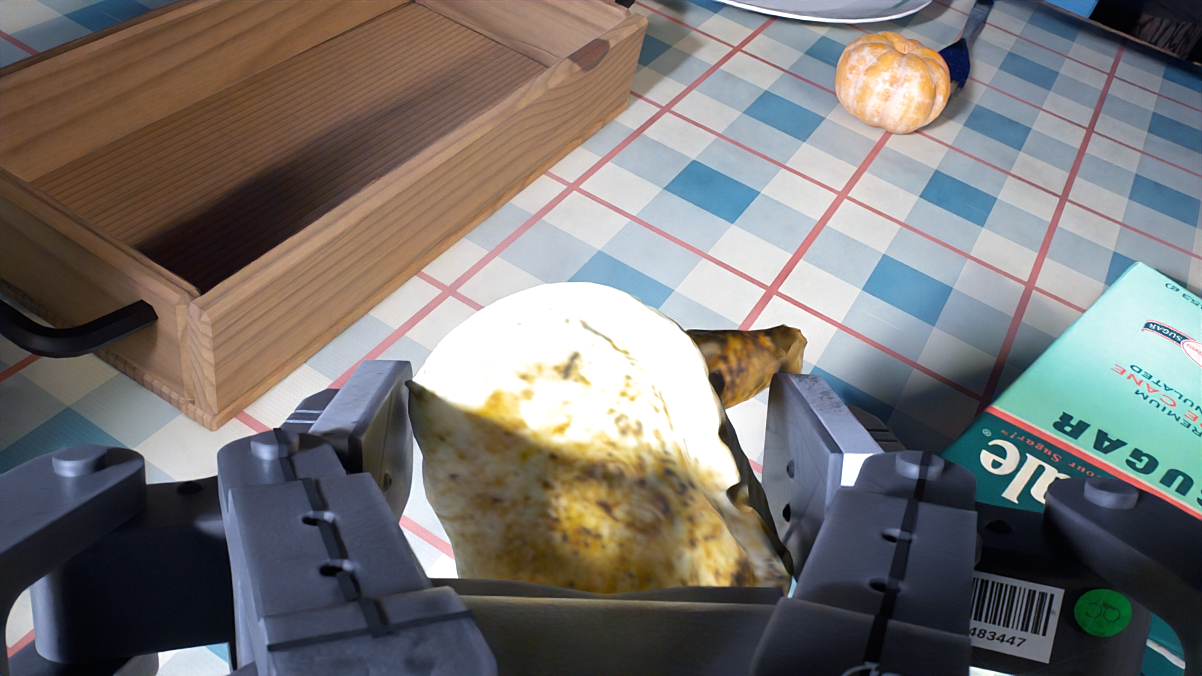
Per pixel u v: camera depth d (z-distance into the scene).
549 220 0.421
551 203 0.429
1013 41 0.657
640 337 0.128
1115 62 0.666
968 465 0.310
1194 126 0.616
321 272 0.318
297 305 0.315
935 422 0.380
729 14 0.599
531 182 0.434
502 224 0.412
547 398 0.143
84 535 0.095
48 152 0.363
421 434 0.147
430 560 0.293
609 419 0.143
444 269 0.385
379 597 0.066
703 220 0.443
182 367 0.297
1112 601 0.101
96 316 0.307
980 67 0.618
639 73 0.526
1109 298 0.384
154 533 0.101
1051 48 0.662
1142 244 0.503
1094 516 0.101
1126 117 0.608
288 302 0.309
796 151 0.501
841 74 0.520
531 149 0.417
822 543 0.081
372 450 0.124
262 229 0.371
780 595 0.087
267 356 0.314
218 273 0.350
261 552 0.076
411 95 0.455
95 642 0.102
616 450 0.146
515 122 0.390
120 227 0.357
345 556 0.075
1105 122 0.597
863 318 0.416
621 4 0.480
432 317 0.365
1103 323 0.371
